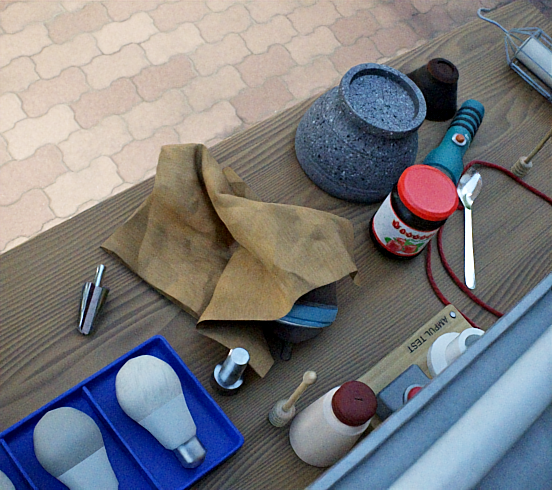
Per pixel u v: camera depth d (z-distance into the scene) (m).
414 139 0.885
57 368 0.708
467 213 0.948
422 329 0.815
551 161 1.055
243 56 2.242
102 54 2.095
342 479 0.320
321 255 0.734
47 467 0.621
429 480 0.304
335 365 0.793
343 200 0.910
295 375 0.775
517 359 0.378
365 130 0.838
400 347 0.796
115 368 0.712
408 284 0.873
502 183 1.002
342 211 0.901
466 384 0.362
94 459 0.626
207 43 2.229
